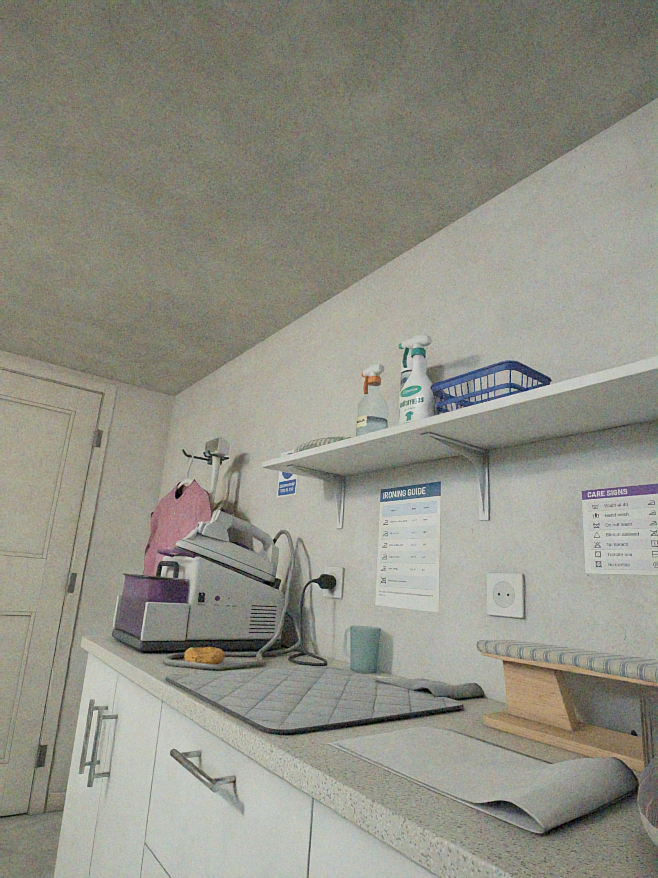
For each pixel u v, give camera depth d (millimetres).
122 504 2702
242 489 2050
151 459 2834
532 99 1020
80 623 2489
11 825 2120
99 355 2462
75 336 2271
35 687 2332
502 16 871
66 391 2629
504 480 1097
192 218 1453
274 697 867
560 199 1129
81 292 1894
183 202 1391
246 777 715
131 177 1311
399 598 1263
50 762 2306
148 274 1749
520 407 864
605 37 889
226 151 1209
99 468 2654
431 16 881
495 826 456
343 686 996
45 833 2085
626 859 407
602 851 419
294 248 1556
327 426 1669
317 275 1687
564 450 1002
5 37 962
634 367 706
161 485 2831
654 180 965
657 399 786
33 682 2331
